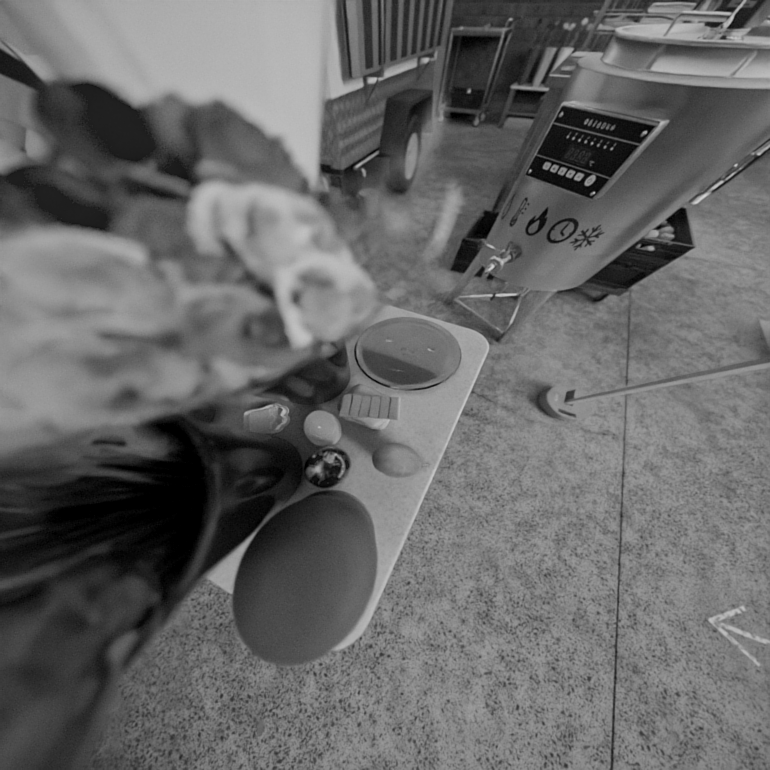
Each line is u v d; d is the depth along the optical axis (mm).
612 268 1233
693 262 1697
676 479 962
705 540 857
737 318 1414
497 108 3292
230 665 709
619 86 451
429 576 811
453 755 623
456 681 689
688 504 916
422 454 350
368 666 705
